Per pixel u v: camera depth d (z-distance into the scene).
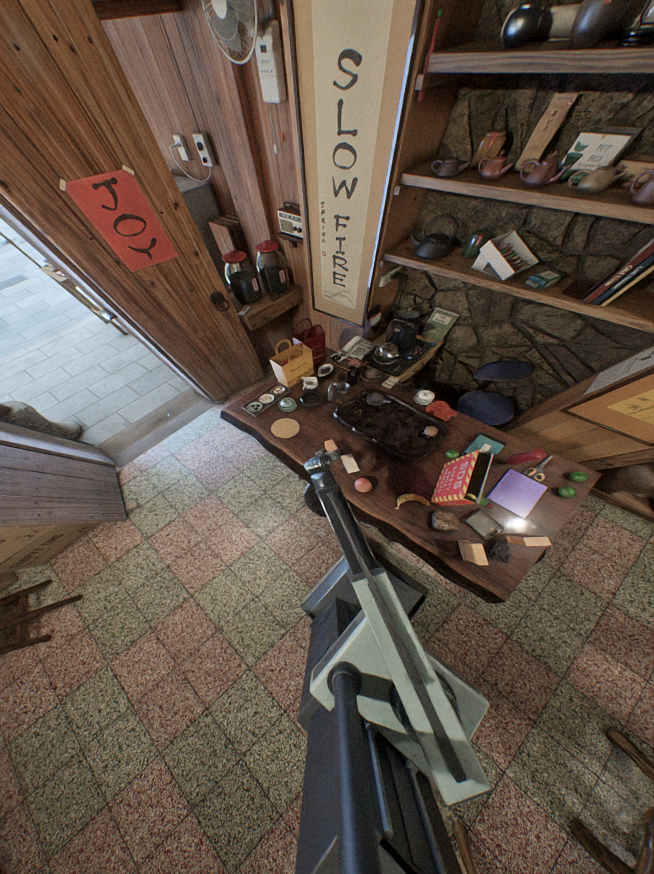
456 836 1.090
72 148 0.830
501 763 1.204
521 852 1.079
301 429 1.371
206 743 1.293
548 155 0.861
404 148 0.879
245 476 2.015
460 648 1.420
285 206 1.389
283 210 1.385
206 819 1.172
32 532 1.487
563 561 1.600
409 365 1.554
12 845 1.167
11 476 1.319
